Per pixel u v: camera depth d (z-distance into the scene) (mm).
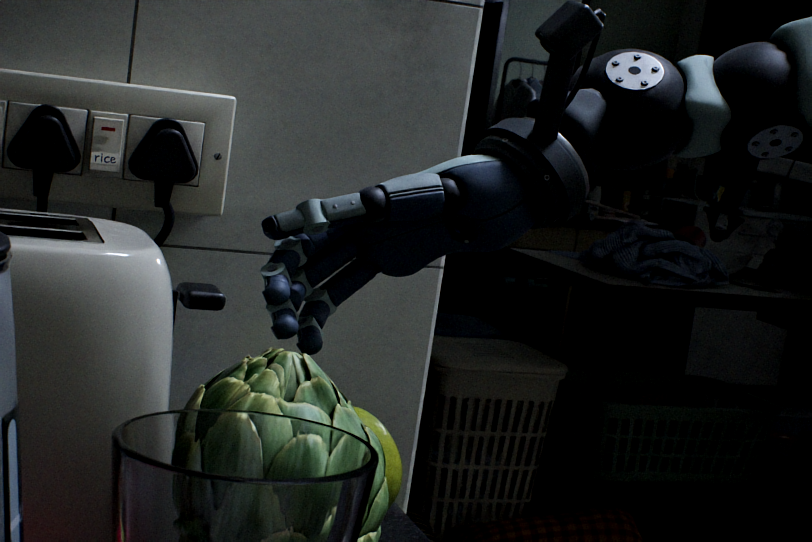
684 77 685
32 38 806
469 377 2957
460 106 898
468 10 886
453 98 895
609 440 3412
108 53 821
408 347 923
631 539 2961
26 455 589
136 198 813
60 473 597
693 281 3148
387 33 872
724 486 3401
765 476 3532
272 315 615
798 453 3818
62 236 644
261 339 889
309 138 871
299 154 871
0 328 393
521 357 3086
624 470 3309
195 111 813
